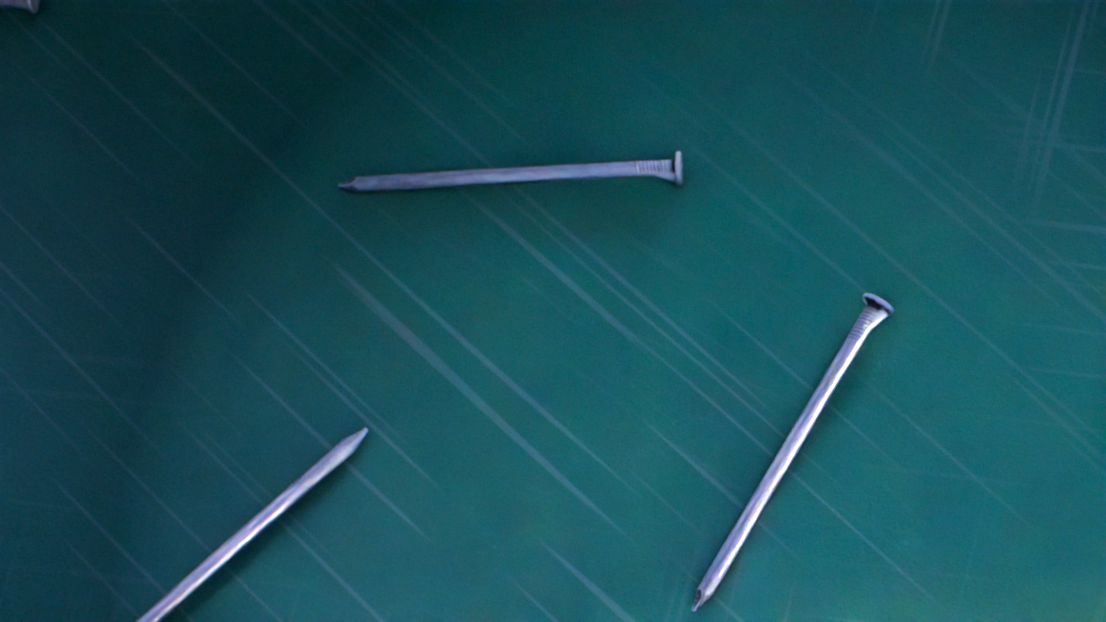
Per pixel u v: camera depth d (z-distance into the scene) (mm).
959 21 598
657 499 572
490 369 579
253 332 581
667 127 592
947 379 579
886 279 584
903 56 596
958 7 599
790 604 567
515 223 587
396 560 569
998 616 567
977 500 573
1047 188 589
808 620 567
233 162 590
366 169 590
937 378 579
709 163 590
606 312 582
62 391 578
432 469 574
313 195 588
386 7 599
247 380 579
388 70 595
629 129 592
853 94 594
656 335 581
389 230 586
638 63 596
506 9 599
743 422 576
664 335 581
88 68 596
